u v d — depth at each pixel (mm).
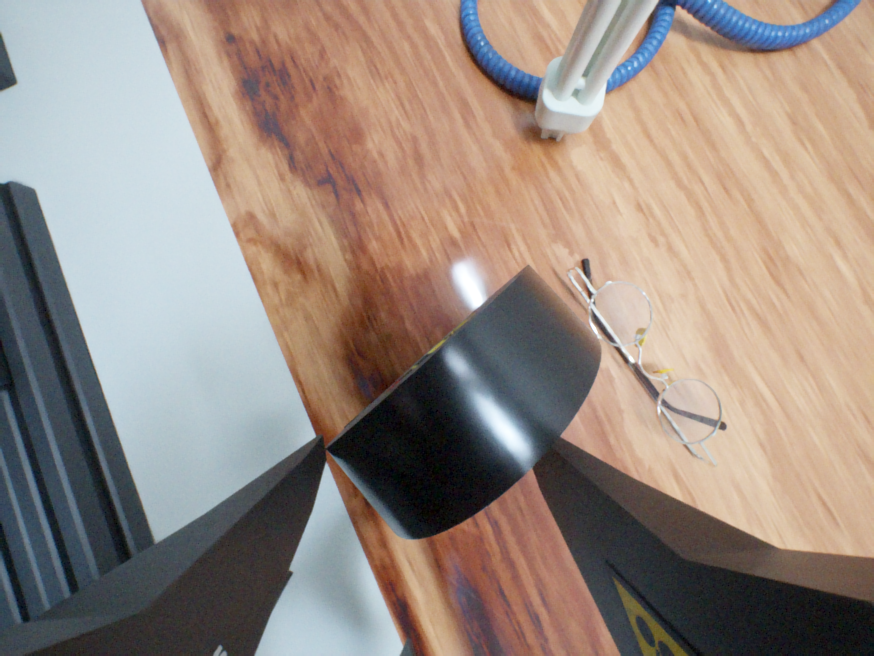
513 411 69
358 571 171
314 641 168
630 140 188
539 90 168
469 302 182
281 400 180
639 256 181
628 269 181
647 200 184
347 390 179
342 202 189
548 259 183
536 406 70
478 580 168
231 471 178
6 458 151
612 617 61
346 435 78
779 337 175
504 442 68
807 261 179
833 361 173
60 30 207
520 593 167
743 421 172
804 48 191
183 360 184
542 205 186
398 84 196
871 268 177
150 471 179
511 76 182
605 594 62
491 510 171
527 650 164
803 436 170
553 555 168
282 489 72
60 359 174
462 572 168
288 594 171
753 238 181
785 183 183
